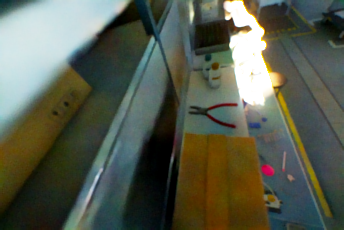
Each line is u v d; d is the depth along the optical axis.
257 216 0.252
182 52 1.058
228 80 0.642
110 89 0.379
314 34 2.627
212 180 0.305
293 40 2.691
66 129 0.329
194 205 0.289
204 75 0.667
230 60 0.721
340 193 1.300
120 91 0.360
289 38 2.756
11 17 0.061
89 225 0.229
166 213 0.328
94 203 0.239
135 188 0.371
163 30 0.616
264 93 1.304
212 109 0.571
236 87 0.604
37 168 0.281
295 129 1.737
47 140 0.298
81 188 0.227
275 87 1.647
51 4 0.077
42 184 0.253
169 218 0.352
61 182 0.244
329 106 1.784
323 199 1.307
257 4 3.988
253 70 1.455
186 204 0.294
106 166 0.269
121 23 0.716
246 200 0.270
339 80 1.953
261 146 1.040
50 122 0.303
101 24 0.112
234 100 0.567
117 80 0.397
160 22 0.607
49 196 0.234
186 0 1.283
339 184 1.337
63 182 0.243
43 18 0.073
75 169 0.252
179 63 0.945
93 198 0.238
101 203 0.254
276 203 0.821
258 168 0.296
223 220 0.261
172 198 0.378
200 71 0.737
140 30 0.589
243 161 0.312
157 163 0.528
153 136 0.493
